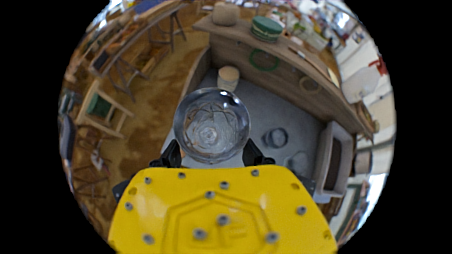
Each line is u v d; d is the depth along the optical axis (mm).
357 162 911
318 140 562
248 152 118
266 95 589
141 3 1159
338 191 403
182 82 1439
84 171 793
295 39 914
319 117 574
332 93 272
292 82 465
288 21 949
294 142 539
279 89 549
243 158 137
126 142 1135
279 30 221
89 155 922
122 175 1007
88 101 522
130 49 1548
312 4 2994
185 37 1597
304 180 76
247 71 531
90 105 712
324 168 401
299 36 922
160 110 1305
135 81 1368
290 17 985
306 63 271
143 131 1209
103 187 859
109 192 869
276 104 582
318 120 601
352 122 419
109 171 969
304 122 579
